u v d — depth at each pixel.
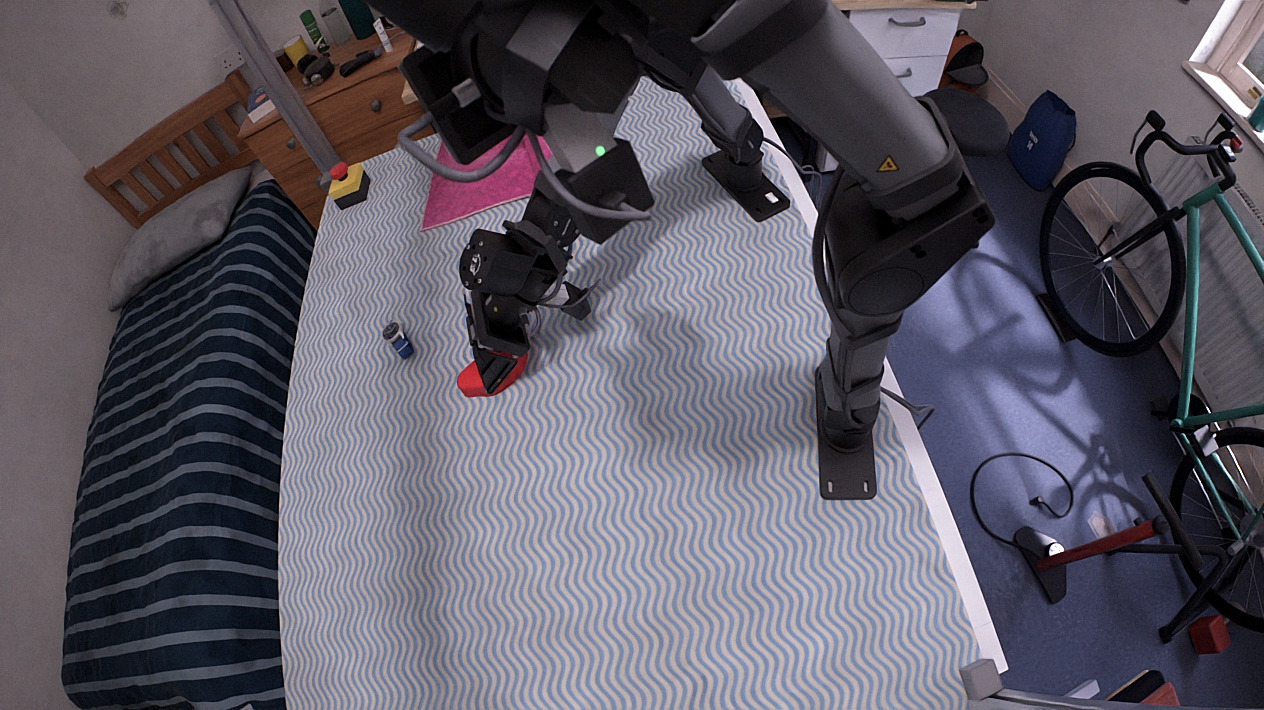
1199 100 1.308
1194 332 1.240
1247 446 1.478
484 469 0.674
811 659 0.585
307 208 1.507
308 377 0.727
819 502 0.666
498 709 0.546
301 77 1.253
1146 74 1.478
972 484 1.564
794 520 0.656
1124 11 1.443
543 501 0.658
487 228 0.855
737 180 0.858
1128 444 1.634
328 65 1.202
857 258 0.330
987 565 1.466
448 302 0.788
